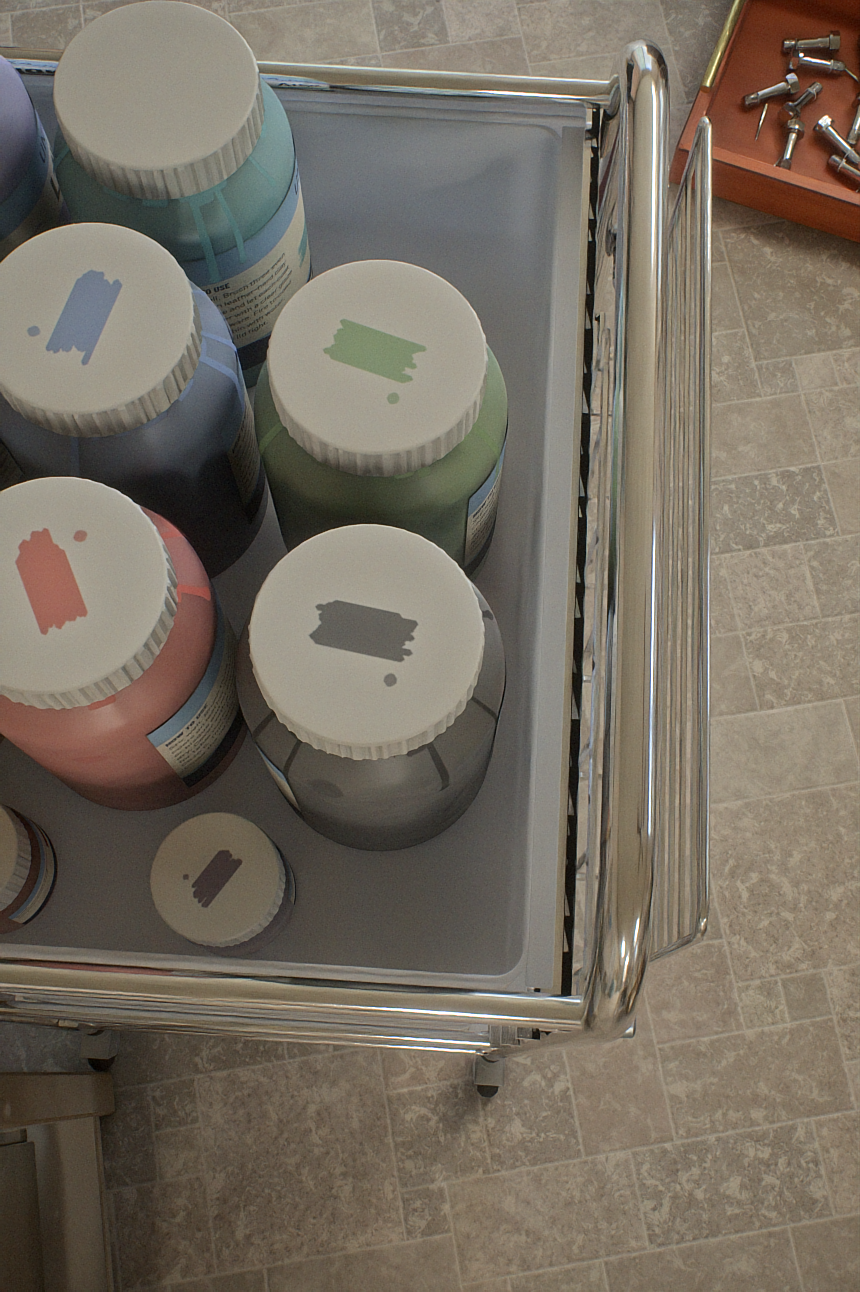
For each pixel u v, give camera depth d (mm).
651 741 423
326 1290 1241
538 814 487
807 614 1438
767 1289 1242
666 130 493
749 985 1323
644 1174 1271
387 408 449
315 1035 883
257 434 485
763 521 1469
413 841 543
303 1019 975
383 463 450
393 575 432
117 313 459
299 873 556
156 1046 1304
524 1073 1298
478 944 548
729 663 1421
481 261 643
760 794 1380
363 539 435
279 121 518
